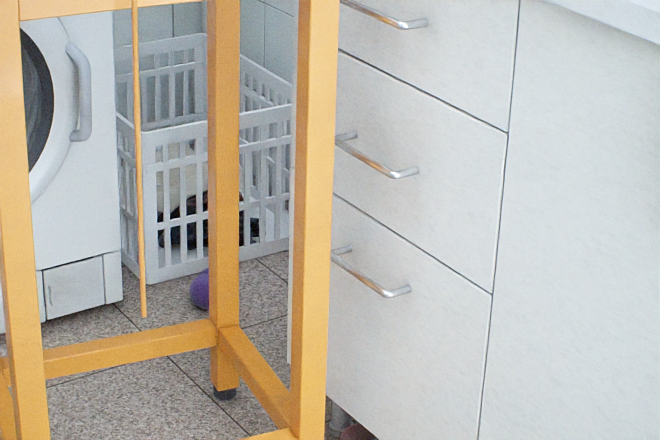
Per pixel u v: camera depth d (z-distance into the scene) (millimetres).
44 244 2199
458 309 1581
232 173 1926
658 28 1185
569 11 1306
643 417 1349
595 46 1287
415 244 1627
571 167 1358
